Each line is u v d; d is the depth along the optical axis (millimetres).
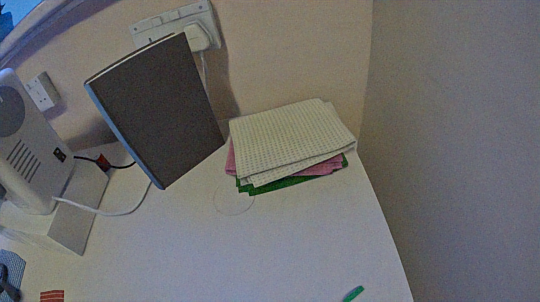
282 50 397
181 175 362
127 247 272
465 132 194
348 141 295
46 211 213
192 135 345
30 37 258
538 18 70
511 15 96
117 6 291
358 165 330
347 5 341
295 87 456
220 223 292
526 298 80
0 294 156
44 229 204
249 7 335
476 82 164
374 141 475
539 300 63
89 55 339
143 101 262
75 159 298
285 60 412
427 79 250
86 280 226
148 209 321
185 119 323
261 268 240
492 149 154
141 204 330
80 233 267
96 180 340
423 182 296
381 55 364
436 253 256
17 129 166
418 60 260
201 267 247
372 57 402
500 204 142
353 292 197
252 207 305
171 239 280
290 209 295
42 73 320
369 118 482
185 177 362
